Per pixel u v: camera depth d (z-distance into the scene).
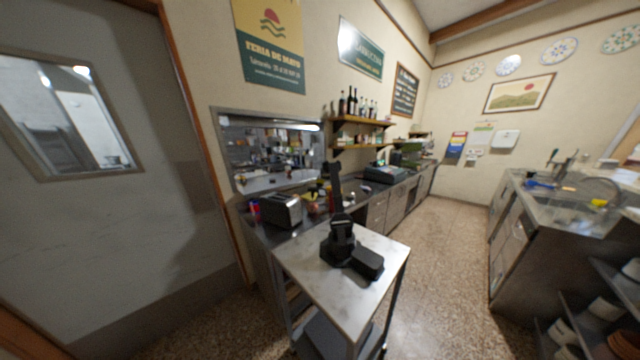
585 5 1.869
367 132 2.070
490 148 2.772
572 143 2.175
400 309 1.257
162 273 0.991
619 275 0.719
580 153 2.151
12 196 0.598
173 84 0.808
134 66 0.711
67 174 0.665
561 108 2.164
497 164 2.762
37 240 0.659
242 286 1.437
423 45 2.529
